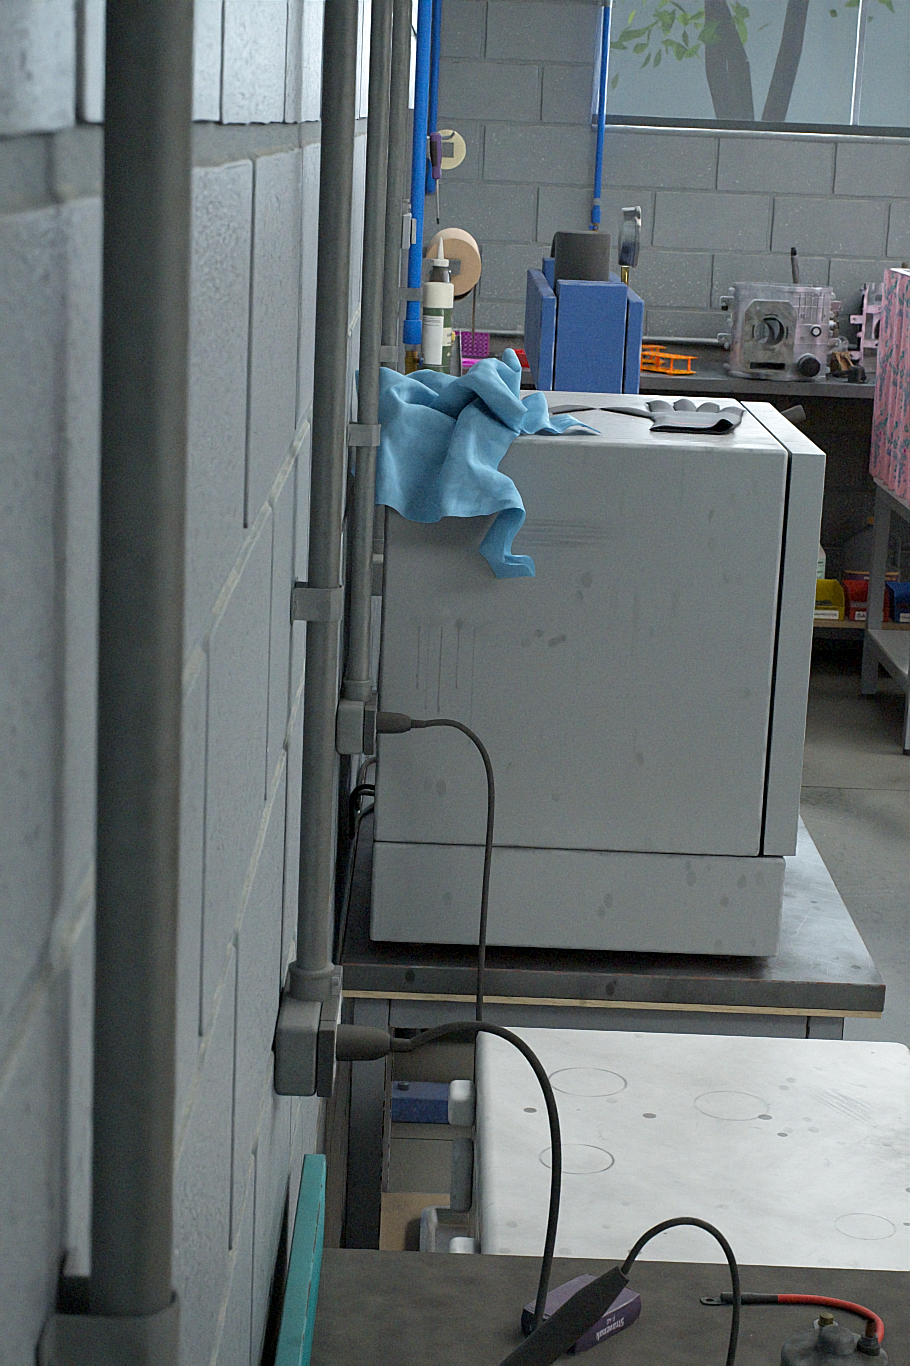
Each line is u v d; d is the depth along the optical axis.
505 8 8.442
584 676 2.717
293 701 1.761
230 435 1.145
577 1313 1.542
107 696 0.630
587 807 2.750
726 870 2.765
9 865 0.575
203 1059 1.146
